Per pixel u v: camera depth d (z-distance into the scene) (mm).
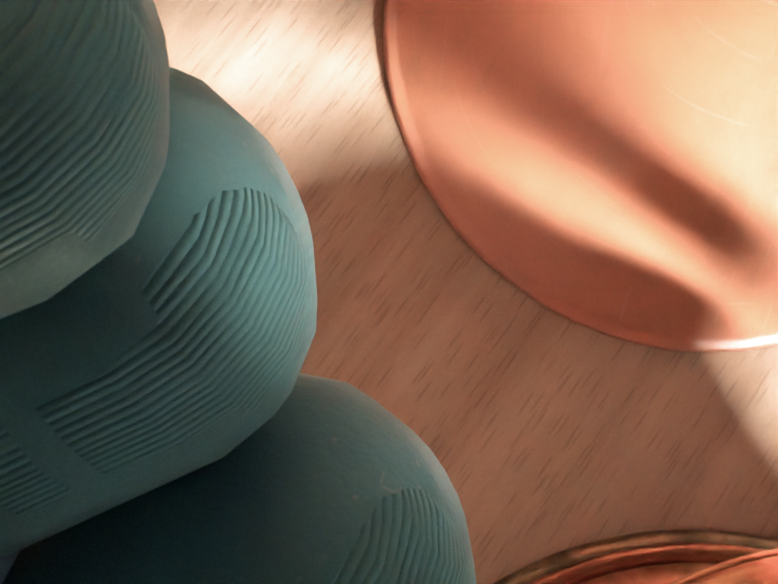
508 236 405
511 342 407
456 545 100
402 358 403
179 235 88
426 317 406
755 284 403
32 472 91
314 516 96
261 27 415
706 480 406
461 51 402
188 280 88
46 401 88
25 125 73
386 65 415
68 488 92
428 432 401
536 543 398
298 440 98
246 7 415
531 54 390
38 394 88
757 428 410
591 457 404
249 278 89
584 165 391
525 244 405
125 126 76
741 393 411
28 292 78
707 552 392
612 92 382
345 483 97
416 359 404
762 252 398
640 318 407
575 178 393
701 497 405
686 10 368
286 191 94
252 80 412
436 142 408
